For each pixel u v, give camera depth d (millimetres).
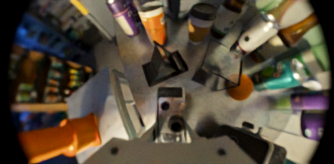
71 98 235
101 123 191
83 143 125
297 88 111
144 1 352
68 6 628
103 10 301
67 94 692
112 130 183
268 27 68
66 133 102
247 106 149
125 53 232
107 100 211
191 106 168
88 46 1412
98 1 244
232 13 117
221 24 158
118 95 238
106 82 229
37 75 290
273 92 144
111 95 214
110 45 1469
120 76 304
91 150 165
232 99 160
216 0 212
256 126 130
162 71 198
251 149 54
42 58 371
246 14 186
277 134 107
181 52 209
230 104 158
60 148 74
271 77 98
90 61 1438
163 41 208
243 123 90
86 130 149
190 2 196
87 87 236
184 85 183
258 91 142
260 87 130
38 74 300
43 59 363
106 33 443
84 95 228
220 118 152
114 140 50
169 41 224
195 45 211
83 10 231
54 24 620
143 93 188
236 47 153
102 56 1407
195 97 173
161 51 216
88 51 1517
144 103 181
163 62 126
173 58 193
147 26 153
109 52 1404
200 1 202
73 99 231
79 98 228
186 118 162
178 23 247
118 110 200
